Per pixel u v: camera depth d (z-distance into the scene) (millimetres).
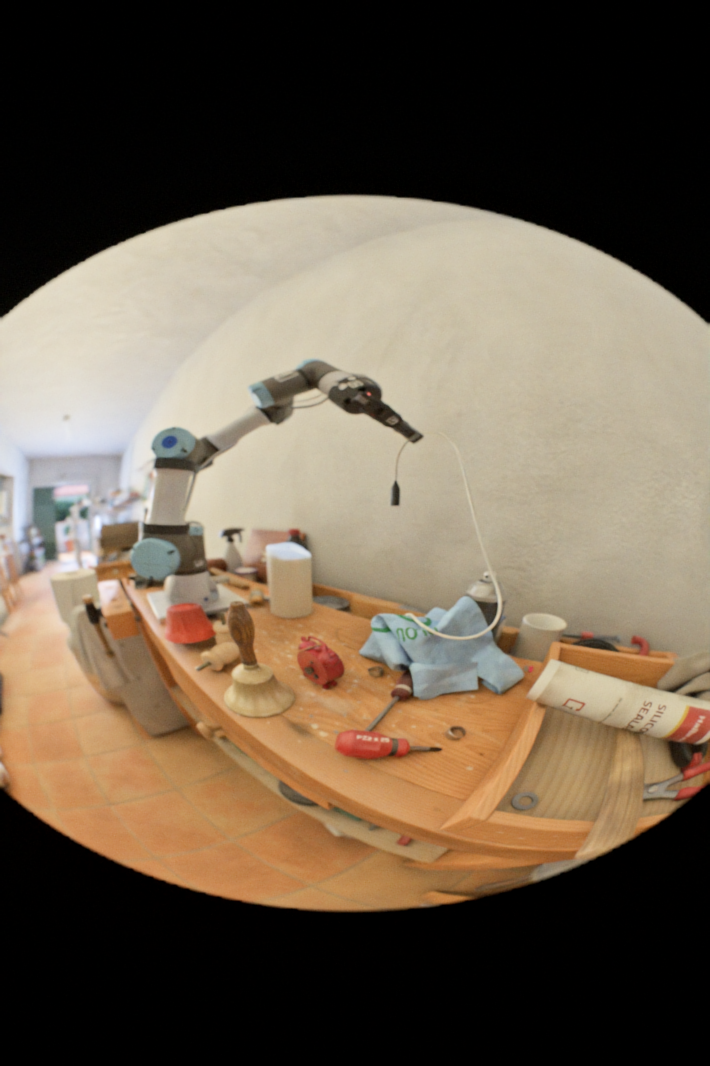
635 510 318
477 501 517
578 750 132
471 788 126
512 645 464
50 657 1019
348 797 128
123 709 831
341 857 217
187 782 500
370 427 637
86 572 844
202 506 1354
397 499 379
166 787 435
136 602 547
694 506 228
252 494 1014
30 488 3053
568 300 183
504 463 464
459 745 190
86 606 515
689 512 239
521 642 376
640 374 205
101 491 4451
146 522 392
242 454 1031
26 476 2818
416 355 503
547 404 371
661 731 67
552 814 59
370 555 711
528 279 190
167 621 367
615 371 242
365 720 241
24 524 2984
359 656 389
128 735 664
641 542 318
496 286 265
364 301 508
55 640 1245
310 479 801
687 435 195
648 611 313
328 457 738
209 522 1313
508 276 215
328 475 752
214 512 1256
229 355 1036
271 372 851
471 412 475
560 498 412
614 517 348
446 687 282
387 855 223
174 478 388
